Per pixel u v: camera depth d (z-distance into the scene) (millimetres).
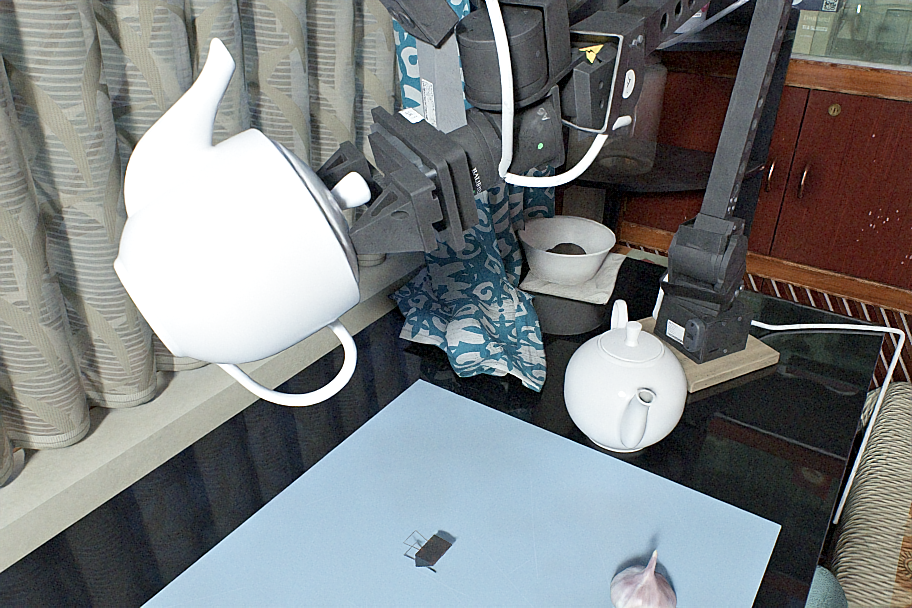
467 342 1050
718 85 1674
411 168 455
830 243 1681
